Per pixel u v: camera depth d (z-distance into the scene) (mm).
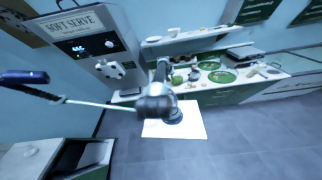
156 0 617
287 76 755
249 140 1127
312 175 857
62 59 949
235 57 860
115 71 618
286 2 698
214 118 1393
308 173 869
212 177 948
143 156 1178
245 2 660
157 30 787
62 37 439
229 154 1060
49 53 877
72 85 1320
